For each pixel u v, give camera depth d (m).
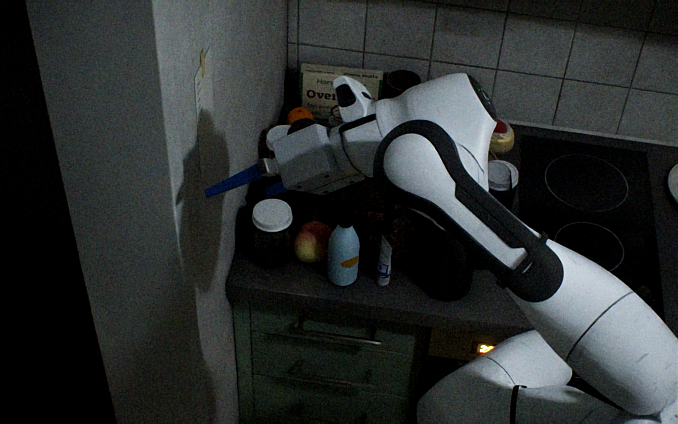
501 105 2.191
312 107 2.176
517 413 1.242
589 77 2.099
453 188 1.043
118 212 1.327
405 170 1.055
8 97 2.392
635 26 1.991
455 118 1.144
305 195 1.973
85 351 2.823
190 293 1.465
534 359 1.337
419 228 1.816
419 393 2.083
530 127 2.208
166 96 1.183
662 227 1.992
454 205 1.041
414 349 1.946
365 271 1.869
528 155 2.128
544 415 1.215
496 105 2.193
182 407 1.648
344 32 2.119
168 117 1.206
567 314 1.018
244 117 1.796
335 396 2.104
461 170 1.046
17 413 2.658
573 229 1.968
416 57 2.136
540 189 2.050
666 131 2.167
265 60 1.927
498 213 1.026
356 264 1.814
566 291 1.015
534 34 2.046
